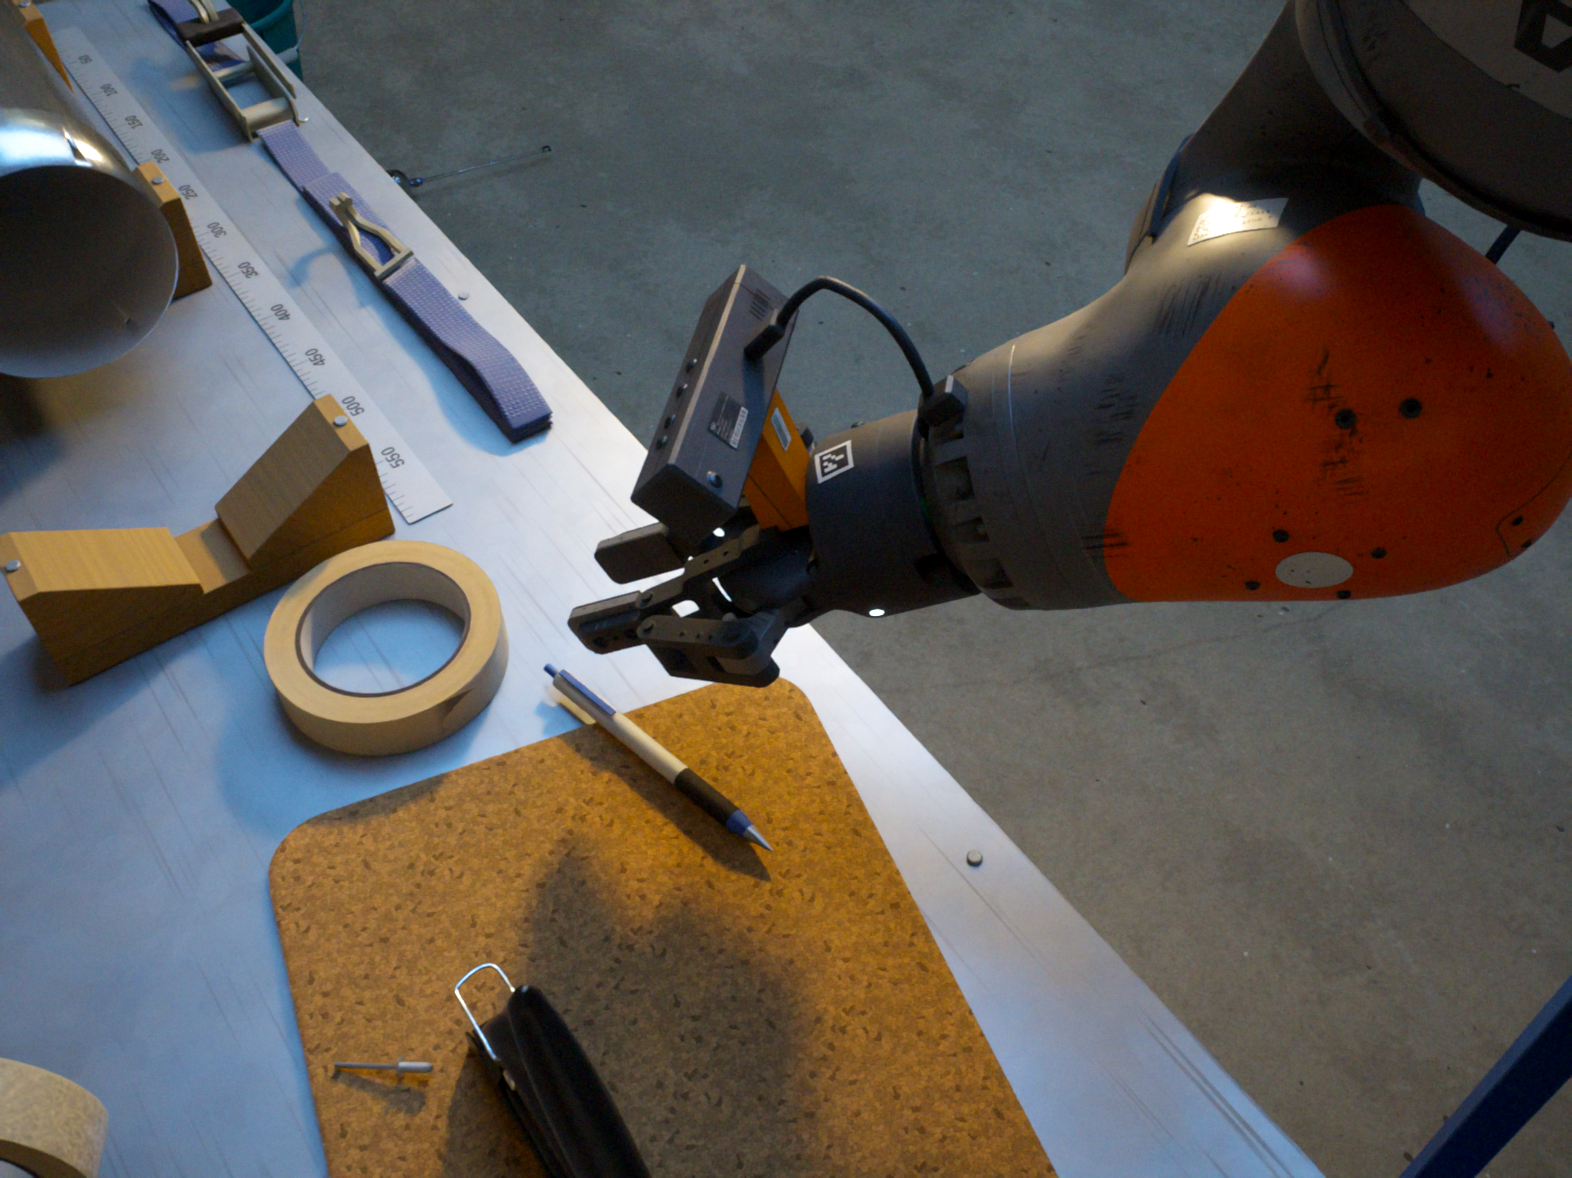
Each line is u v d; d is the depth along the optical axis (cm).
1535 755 174.5
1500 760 174.1
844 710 69.7
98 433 82.5
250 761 68.3
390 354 86.5
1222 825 168.9
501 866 64.1
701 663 58.1
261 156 99.7
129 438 82.2
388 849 64.7
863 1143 56.2
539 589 74.7
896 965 60.9
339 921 62.5
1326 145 50.0
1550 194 34.6
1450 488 44.6
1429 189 246.8
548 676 71.2
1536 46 32.0
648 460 53.1
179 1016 60.3
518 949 61.6
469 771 67.3
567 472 80.1
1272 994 155.7
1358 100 36.7
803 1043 58.8
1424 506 45.2
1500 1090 109.8
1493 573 192.6
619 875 63.8
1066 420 49.9
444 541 76.9
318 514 73.5
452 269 91.5
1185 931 160.5
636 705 70.0
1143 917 161.6
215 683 71.2
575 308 229.8
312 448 73.5
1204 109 263.0
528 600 74.3
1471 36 32.9
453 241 241.1
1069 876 165.0
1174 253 49.8
